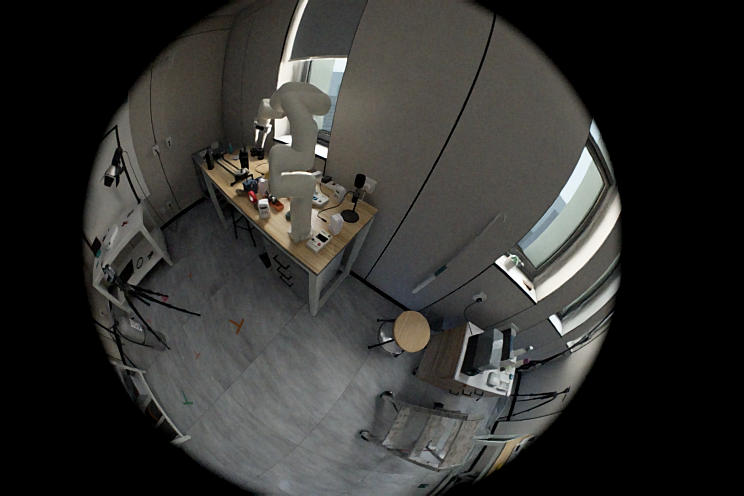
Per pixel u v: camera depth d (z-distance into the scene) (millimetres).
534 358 747
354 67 522
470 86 342
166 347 592
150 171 761
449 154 605
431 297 1235
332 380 1000
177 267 1129
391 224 1048
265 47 515
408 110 575
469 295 987
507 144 401
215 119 1246
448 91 416
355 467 395
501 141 413
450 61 302
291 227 715
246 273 1400
